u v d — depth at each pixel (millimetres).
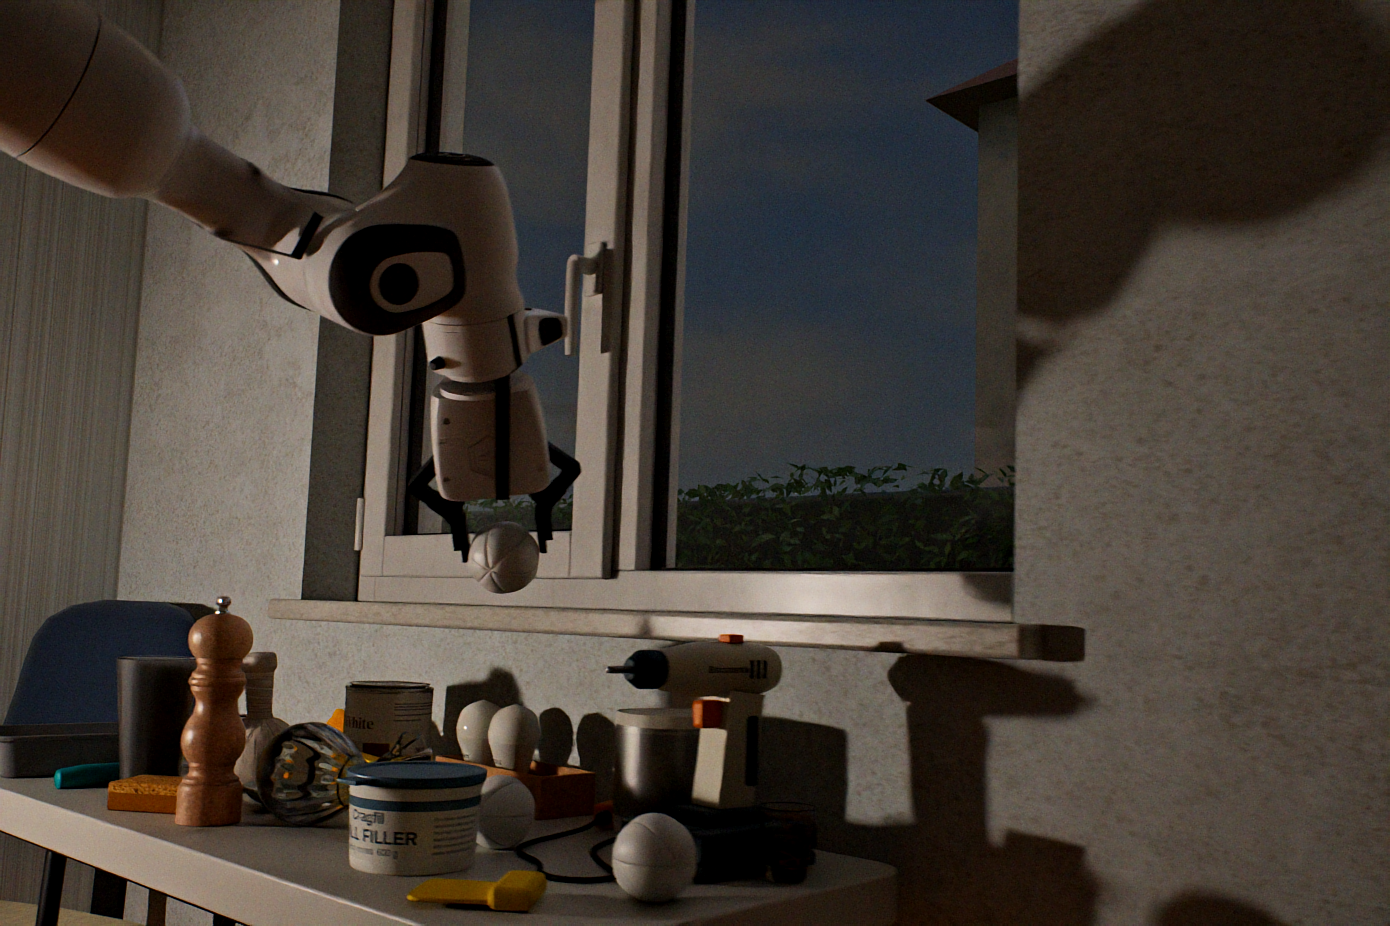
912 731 1171
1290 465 970
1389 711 907
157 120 831
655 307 1619
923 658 1171
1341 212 963
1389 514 920
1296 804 943
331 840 1166
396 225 972
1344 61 972
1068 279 1110
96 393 2332
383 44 2067
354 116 2020
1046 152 1137
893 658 1193
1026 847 1084
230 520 2084
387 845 1024
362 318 972
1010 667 1111
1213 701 991
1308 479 960
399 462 1937
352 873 1028
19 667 2213
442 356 1058
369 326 980
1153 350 1052
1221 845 976
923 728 1164
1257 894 955
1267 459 981
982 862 1111
